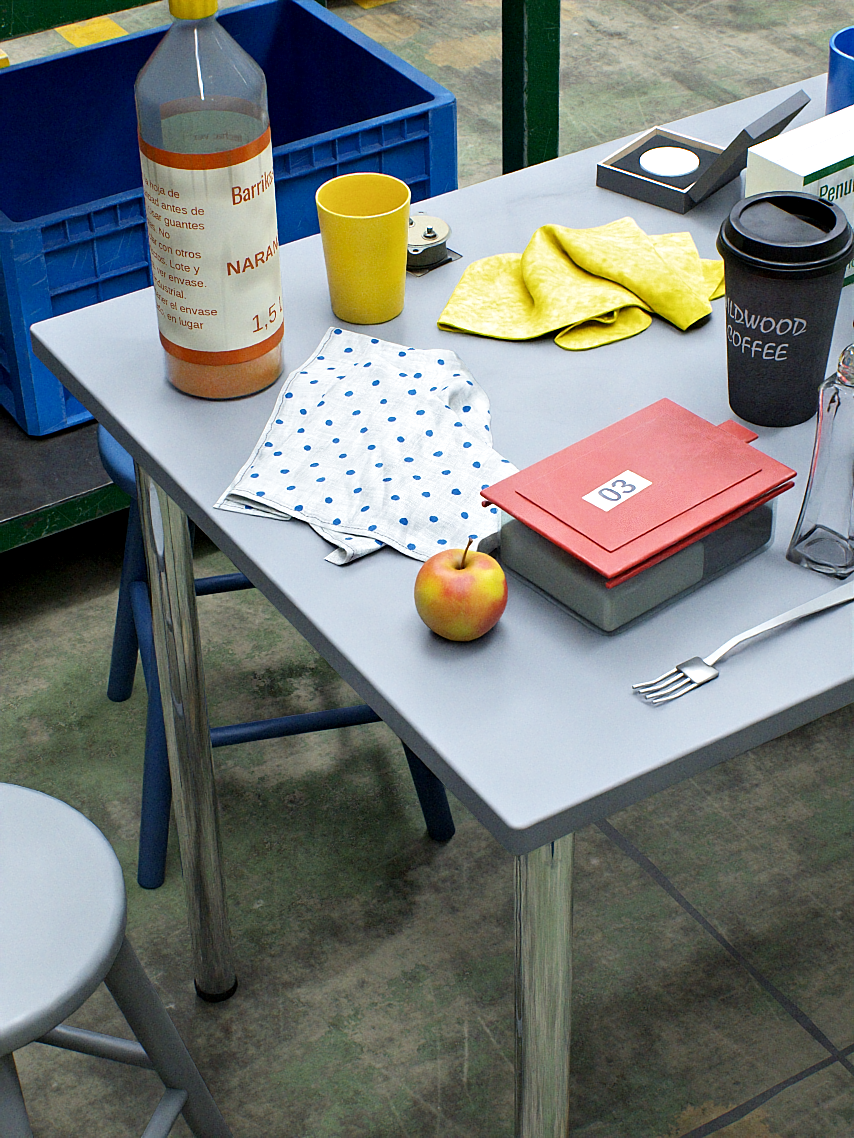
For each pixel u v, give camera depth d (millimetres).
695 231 1952
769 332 1657
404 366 1762
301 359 1804
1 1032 1647
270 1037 2227
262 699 2629
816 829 2439
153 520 1920
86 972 1691
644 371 1778
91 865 1777
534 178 2035
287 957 2310
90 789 2515
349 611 1548
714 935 2320
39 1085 2186
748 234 1627
